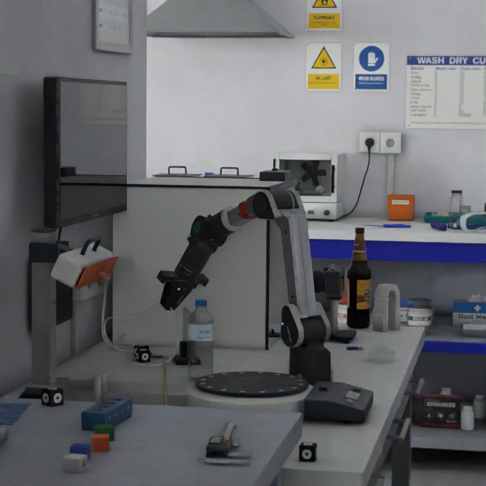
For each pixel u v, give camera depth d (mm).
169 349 3511
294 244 3016
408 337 3733
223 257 3516
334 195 5615
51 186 2986
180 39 6000
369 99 5873
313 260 5941
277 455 2088
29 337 3118
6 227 2958
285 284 3917
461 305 5577
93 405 2233
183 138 6037
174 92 6026
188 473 1939
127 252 3561
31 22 3074
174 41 6005
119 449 2070
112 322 3763
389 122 5866
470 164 5819
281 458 2126
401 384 3114
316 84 5905
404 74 5836
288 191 3098
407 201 5699
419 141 5850
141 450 2065
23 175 3051
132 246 3557
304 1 5886
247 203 3133
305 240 3036
